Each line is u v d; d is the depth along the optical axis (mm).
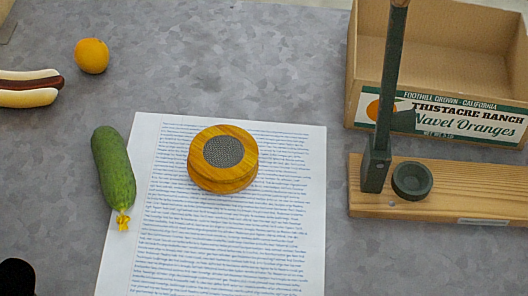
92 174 910
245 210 884
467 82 1055
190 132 965
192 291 805
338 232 869
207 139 922
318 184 916
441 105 914
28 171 907
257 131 972
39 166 914
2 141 939
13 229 845
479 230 877
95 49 991
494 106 900
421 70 1066
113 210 874
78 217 864
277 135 969
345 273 830
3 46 1070
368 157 838
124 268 819
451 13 1045
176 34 1099
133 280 809
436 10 1045
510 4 2593
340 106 1011
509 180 910
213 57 1067
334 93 1028
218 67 1053
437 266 840
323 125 985
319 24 1131
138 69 1043
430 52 1095
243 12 1142
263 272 826
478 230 877
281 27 1121
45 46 1072
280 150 951
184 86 1023
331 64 1069
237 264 832
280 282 818
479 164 926
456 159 955
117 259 827
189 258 834
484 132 946
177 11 1137
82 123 968
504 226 882
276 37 1104
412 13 1058
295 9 1154
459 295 813
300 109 1003
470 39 1083
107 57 1013
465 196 889
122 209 851
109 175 857
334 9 1159
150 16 1127
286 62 1067
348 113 954
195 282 813
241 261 835
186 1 1156
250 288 811
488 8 1024
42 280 800
